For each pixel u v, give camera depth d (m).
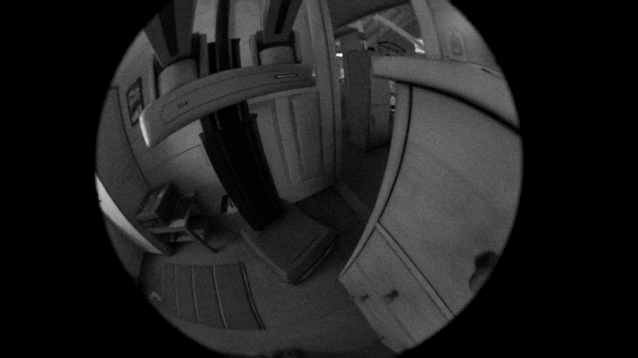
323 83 0.884
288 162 1.047
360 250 0.266
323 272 0.694
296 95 0.850
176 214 0.594
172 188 0.688
